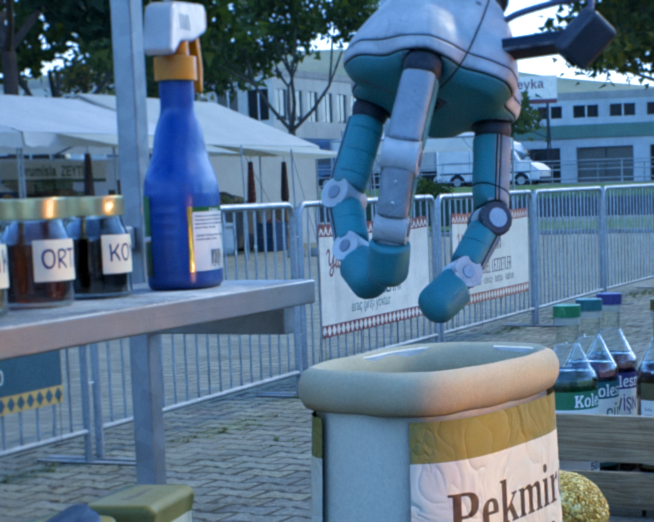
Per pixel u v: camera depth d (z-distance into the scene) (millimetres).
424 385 1078
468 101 828
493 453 1125
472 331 13024
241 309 1255
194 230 1272
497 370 1123
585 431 1940
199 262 1278
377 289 817
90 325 1063
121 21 1388
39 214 1115
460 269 823
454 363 1275
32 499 6449
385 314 10386
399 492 1100
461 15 817
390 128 785
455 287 818
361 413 1103
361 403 1094
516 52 816
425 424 1087
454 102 832
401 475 1099
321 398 1112
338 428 1116
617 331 12638
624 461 1925
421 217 10932
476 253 828
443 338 11367
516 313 12859
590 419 1935
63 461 7277
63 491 6582
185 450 7546
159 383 1437
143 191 1278
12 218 1113
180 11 1269
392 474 1101
